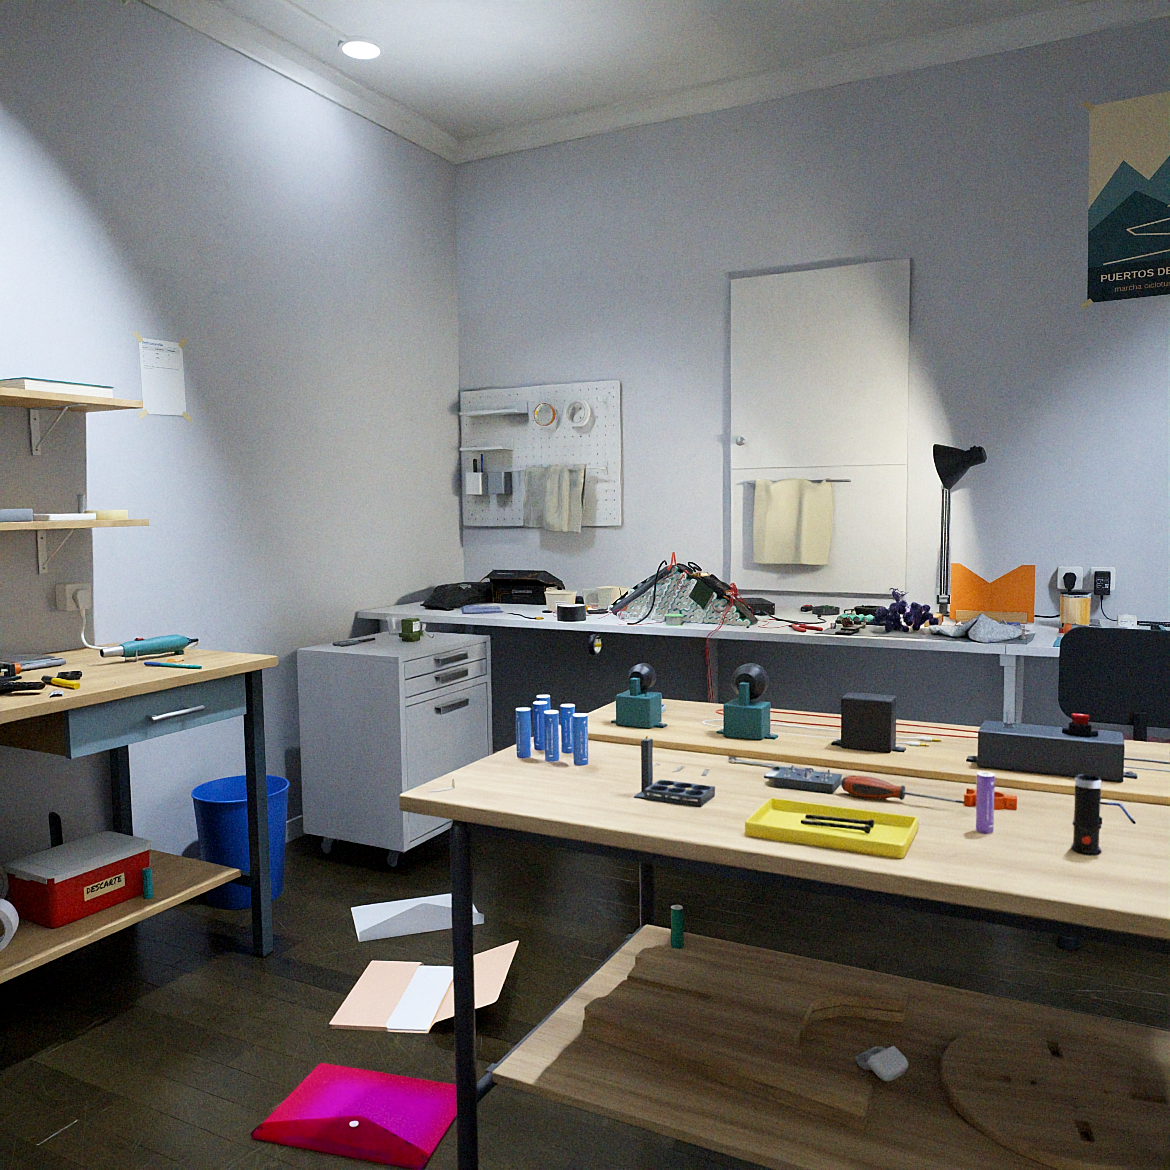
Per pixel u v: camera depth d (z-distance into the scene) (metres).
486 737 3.328
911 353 3.282
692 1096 1.269
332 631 3.475
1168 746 1.440
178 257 2.850
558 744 1.404
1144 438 2.990
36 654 2.358
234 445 3.055
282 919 2.682
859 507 3.380
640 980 1.523
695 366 3.637
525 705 4.102
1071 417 3.077
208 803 2.708
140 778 2.784
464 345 4.099
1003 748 1.281
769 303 3.468
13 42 2.403
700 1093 1.275
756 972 1.537
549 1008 2.192
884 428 3.320
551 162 3.845
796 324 3.430
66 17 2.523
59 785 2.565
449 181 4.023
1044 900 0.906
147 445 2.775
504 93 3.531
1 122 2.382
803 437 3.450
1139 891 0.916
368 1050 2.033
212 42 2.937
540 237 3.893
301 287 3.293
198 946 2.524
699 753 1.435
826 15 2.991
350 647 3.094
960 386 3.219
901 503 3.314
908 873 0.967
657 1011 1.424
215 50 2.948
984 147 3.130
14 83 2.408
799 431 3.455
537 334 3.935
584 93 3.540
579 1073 1.323
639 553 3.803
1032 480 3.142
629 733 1.513
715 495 3.641
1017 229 3.105
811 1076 1.259
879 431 3.329
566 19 2.995
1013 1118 1.192
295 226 3.261
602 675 3.921
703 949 1.684
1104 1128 1.171
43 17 2.469
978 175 3.144
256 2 2.870
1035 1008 1.476
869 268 3.301
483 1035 2.085
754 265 3.504
